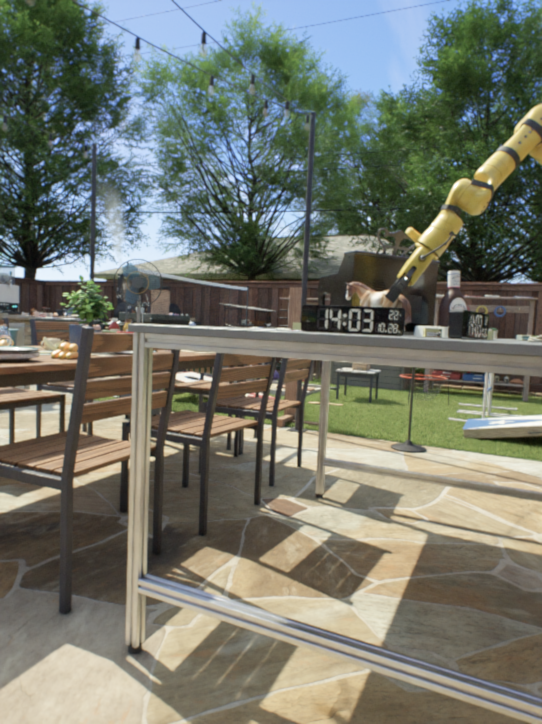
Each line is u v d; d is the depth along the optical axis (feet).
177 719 3.930
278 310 34.528
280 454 12.178
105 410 5.438
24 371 6.210
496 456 12.980
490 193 4.441
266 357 8.196
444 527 8.062
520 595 6.054
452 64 39.829
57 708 3.982
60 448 6.202
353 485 10.019
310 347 3.771
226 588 5.916
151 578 4.624
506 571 6.651
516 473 11.449
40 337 12.249
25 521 7.553
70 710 3.968
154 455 6.587
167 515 8.037
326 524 7.965
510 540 7.668
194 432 7.467
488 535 7.844
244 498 8.980
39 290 43.043
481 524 8.263
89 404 5.204
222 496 9.033
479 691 3.381
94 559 6.461
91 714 3.937
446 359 3.393
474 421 16.145
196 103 46.856
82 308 9.062
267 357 8.225
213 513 8.207
